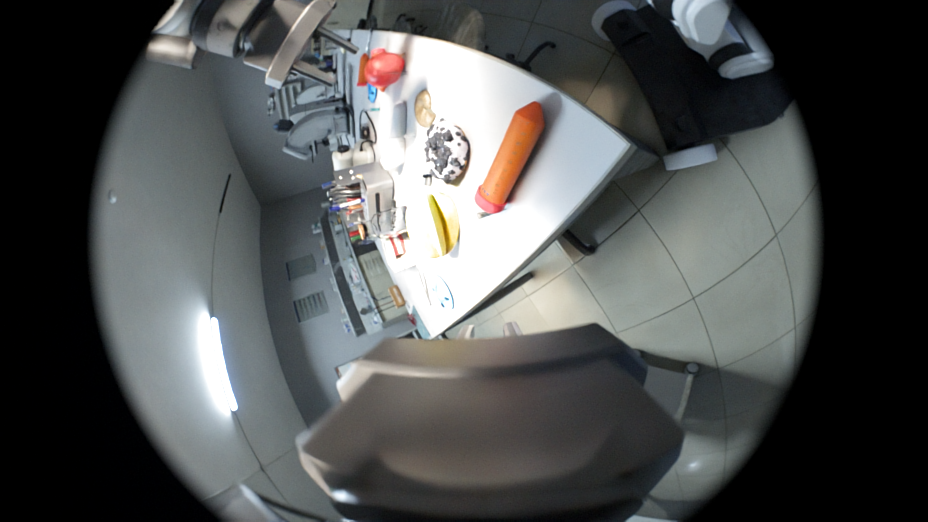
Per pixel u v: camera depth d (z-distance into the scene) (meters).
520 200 0.205
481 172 0.240
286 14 0.069
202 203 1.461
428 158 0.266
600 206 0.759
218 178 1.942
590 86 0.578
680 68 0.195
